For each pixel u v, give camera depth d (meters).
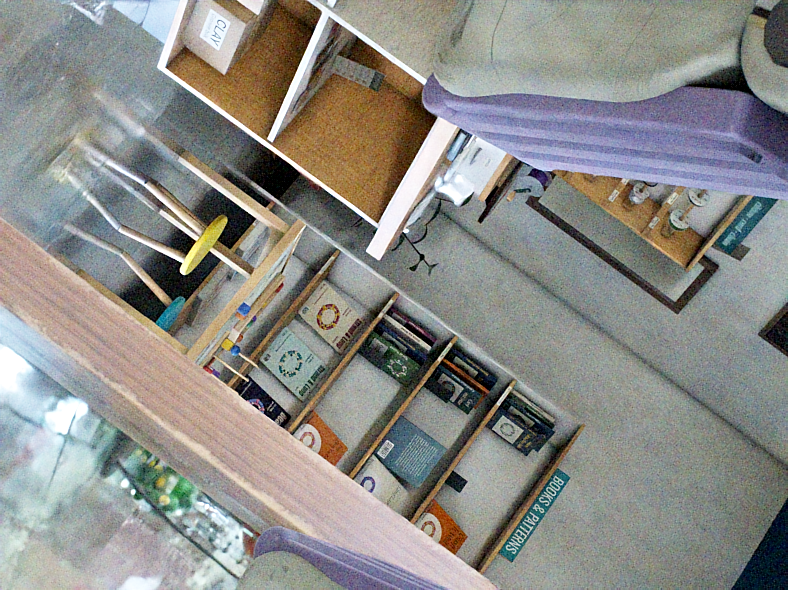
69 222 6.846
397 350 9.658
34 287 1.131
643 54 0.167
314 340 9.818
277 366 9.648
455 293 10.121
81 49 5.572
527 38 0.177
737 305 9.515
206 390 1.131
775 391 9.807
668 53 0.165
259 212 7.756
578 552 9.710
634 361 10.210
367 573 0.174
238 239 9.643
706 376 10.028
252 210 7.757
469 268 10.198
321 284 9.855
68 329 1.126
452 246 10.226
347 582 0.173
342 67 5.998
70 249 7.139
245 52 5.995
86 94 5.940
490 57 0.179
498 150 8.778
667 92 0.165
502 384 9.761
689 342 9.913
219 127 8.118
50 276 1.137
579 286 10.088
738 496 10.041
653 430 10.077
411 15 5.433
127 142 6.835
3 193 5.836
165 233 8.603
